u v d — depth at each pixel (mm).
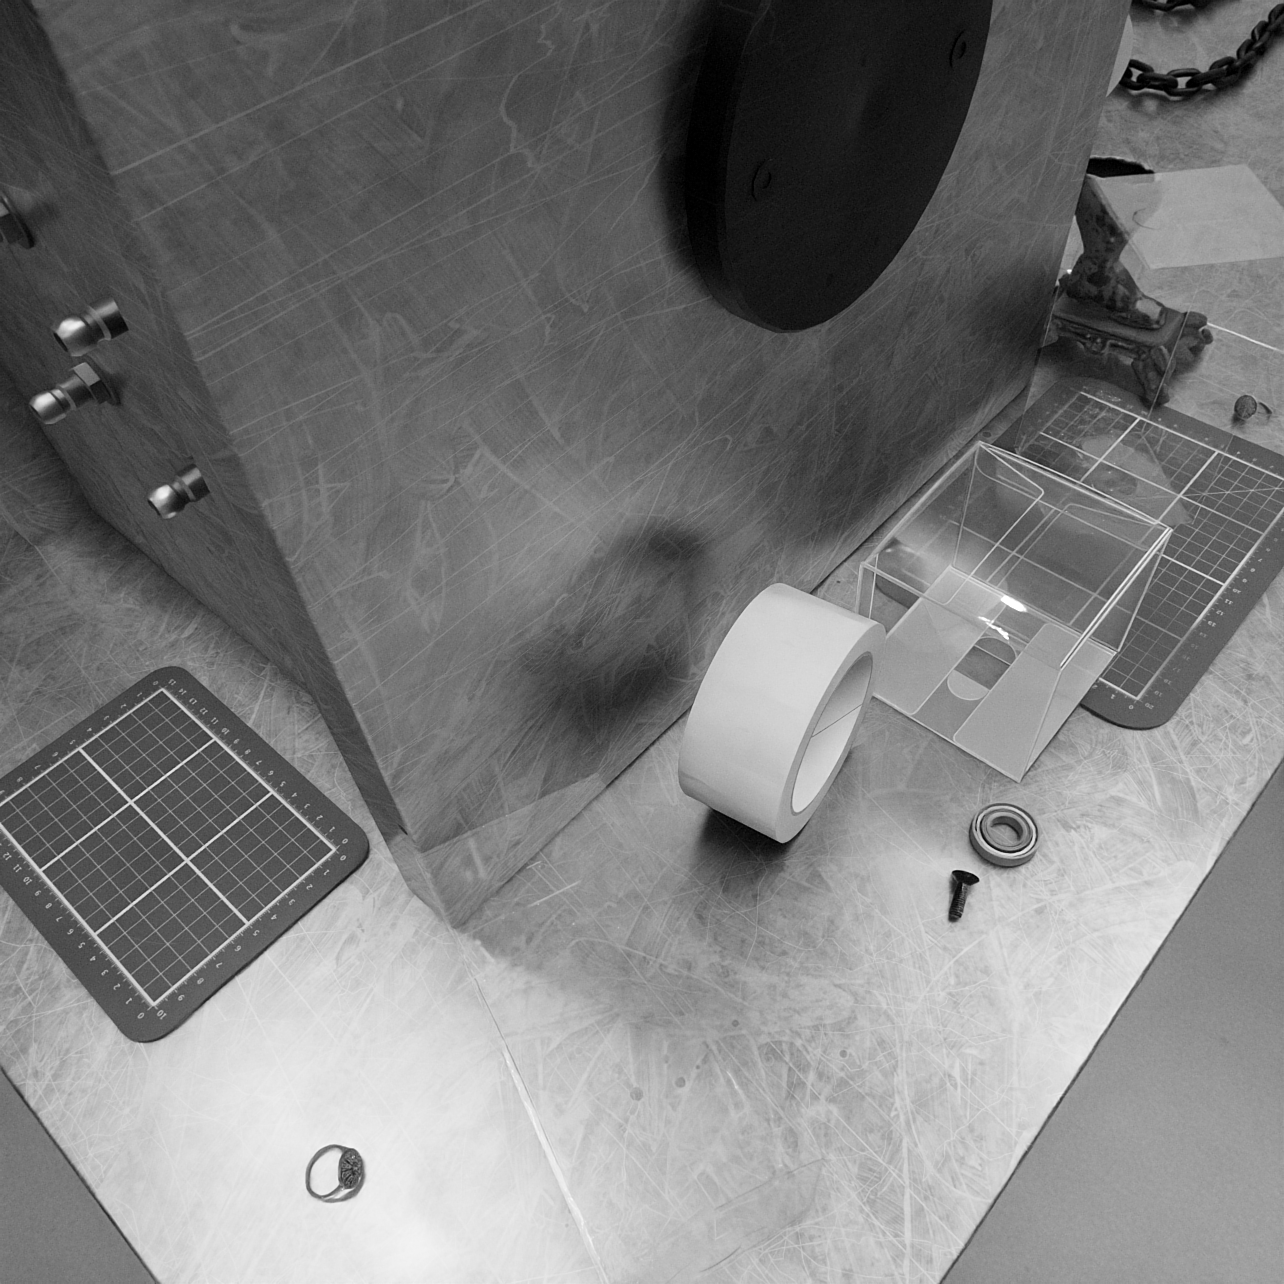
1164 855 501
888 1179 423
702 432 435
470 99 271
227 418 266
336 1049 465
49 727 579
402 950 491
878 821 520
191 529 532
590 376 363
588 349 355
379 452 309
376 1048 465
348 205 261
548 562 400
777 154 353
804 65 340
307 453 290
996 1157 426
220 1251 419
